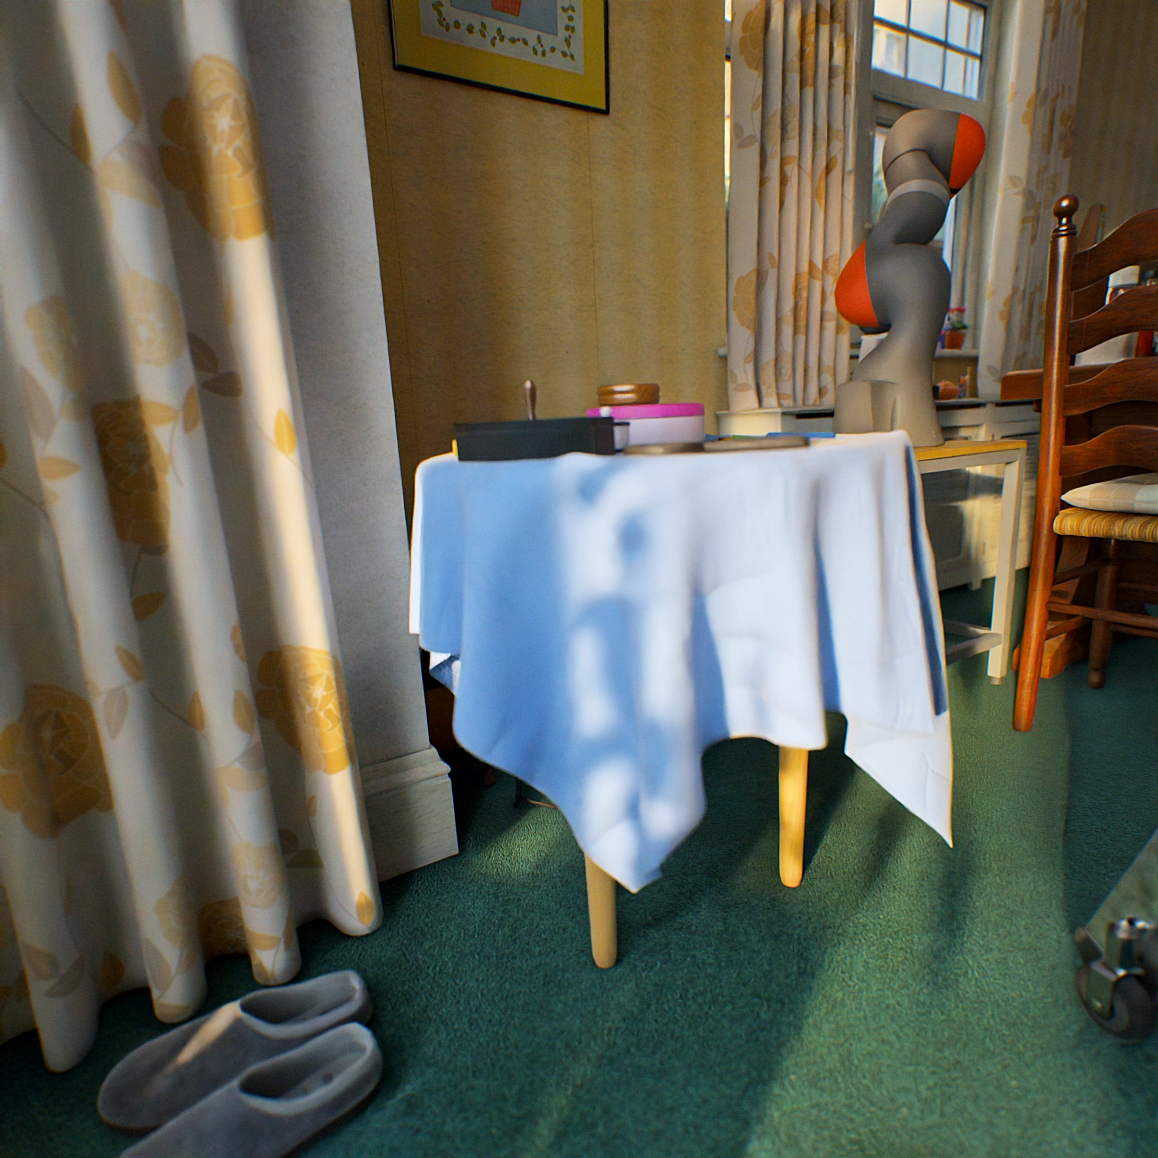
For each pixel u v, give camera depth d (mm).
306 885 1006
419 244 1642
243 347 813
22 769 739
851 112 2012
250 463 876
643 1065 783
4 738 722
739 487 656
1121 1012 770
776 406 2073
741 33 1887
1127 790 1278
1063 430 1378
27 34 722
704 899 1048
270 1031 778
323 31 914
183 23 757
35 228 676
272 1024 839
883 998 856
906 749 882
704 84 1980
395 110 1568
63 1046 792
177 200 807
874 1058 778
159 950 831
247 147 762
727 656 727
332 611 908
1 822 734
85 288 773
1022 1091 736
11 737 728
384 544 1065
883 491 721
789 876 1060
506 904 1059
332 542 1024
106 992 891
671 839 665
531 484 683
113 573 751
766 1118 718
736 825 1233
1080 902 1002
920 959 913
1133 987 769
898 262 1549
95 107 685
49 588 796
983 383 2718
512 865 1153
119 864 874
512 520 690
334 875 967
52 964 775
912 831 1187
